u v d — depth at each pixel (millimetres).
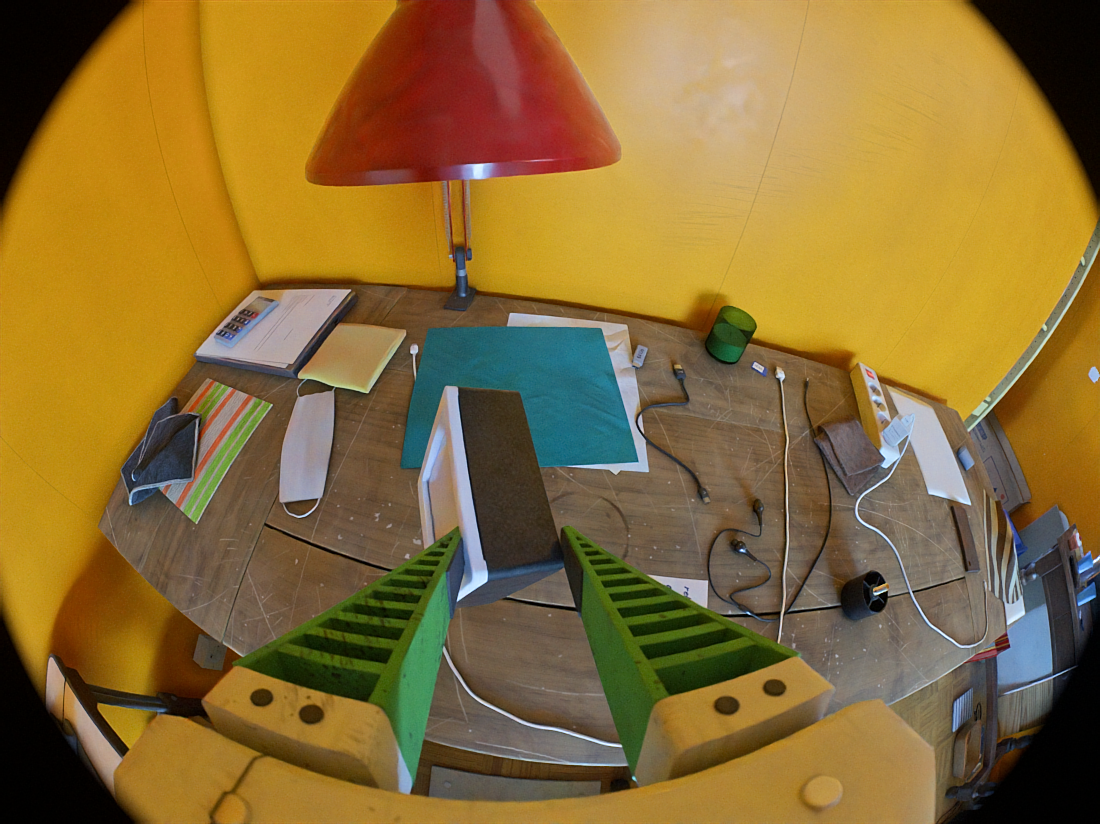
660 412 495
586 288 635
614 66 332
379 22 268
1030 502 656
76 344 201
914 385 653
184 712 255
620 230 538
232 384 458
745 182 431
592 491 409
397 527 358
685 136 397
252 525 325
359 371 478
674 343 600
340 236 575
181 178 329
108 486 282
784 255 510
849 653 271
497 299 637
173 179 311
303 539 334
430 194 512
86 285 198
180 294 427
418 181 111
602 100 375
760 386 554
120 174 187
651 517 392
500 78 101
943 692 547
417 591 87
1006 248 275
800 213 443
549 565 143
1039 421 672
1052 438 553
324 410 436
